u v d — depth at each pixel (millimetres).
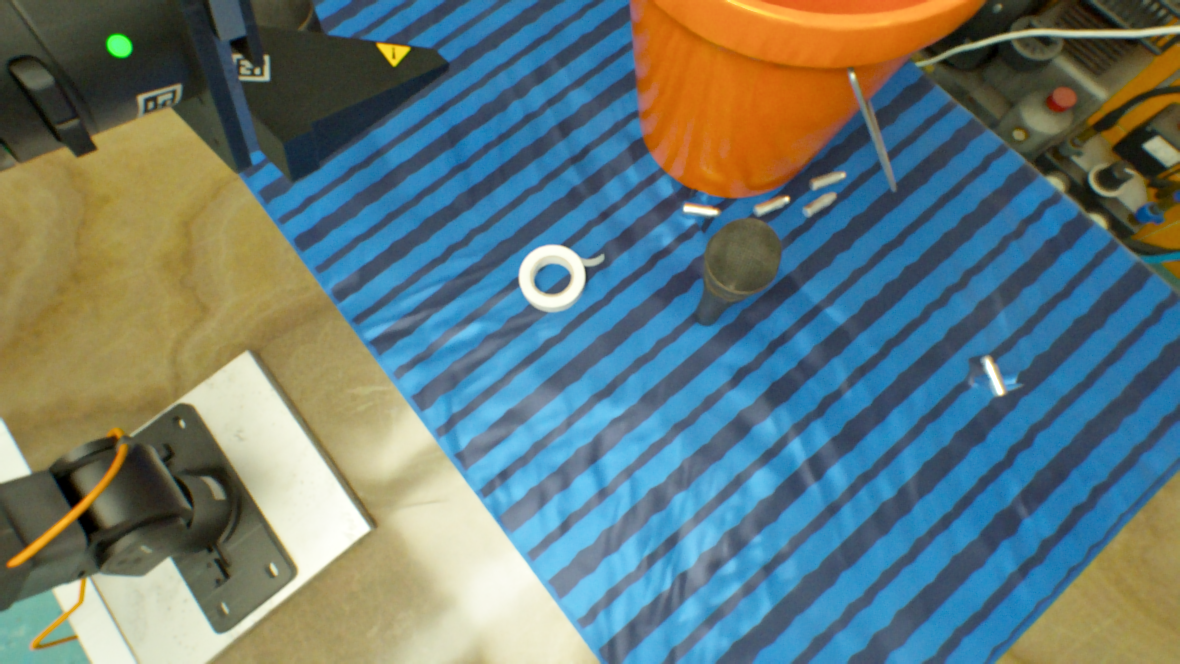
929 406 539
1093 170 999
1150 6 871
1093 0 867
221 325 571
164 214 602
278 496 514
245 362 546
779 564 507
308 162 254
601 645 492
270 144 244
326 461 524
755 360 553
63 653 1292
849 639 491
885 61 377
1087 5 909
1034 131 1005
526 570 509
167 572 499
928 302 565
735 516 517
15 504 341
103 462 385
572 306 569
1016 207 589
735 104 424
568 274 578
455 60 644
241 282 582
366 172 610
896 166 603
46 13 153
